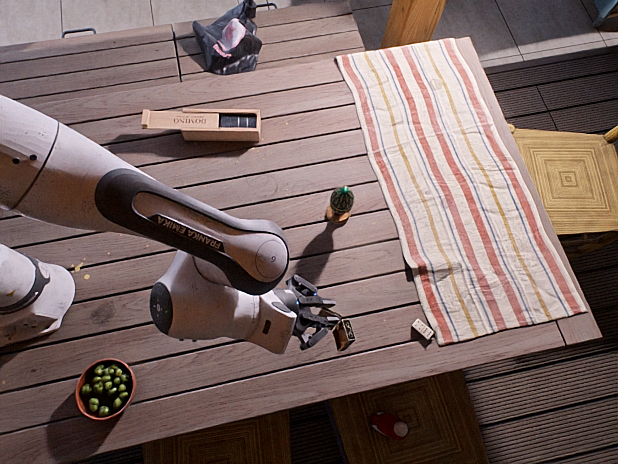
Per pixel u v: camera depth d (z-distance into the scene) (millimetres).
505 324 1028
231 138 1174
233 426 1214
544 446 1625
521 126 2113
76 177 463
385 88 1258
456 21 2336
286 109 1228
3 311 889
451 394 1257
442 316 1030
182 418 943
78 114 1205
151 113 1157
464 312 1036
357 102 1238
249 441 1203
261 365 986
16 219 1095
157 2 2335
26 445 920
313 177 1155
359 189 1145
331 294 1046
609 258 1888
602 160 1539
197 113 1161
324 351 999
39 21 2270
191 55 1665
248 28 1672
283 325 641
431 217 1119
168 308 577
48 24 2265
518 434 1638
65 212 470
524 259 1086
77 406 948
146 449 1196
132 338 1000
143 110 1146
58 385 962
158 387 965
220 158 1168
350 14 1756
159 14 2307
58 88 1592
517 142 1560
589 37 2315
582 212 1467
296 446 1606
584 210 1470
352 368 987
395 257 1082
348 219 1114
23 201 454
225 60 1609
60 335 999
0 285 796
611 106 2164
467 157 1184
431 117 1227
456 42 1324
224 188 1138
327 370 984
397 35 1688
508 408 1669
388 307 1038
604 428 1652
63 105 1214
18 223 1091
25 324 939
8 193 444
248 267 545
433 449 1207
